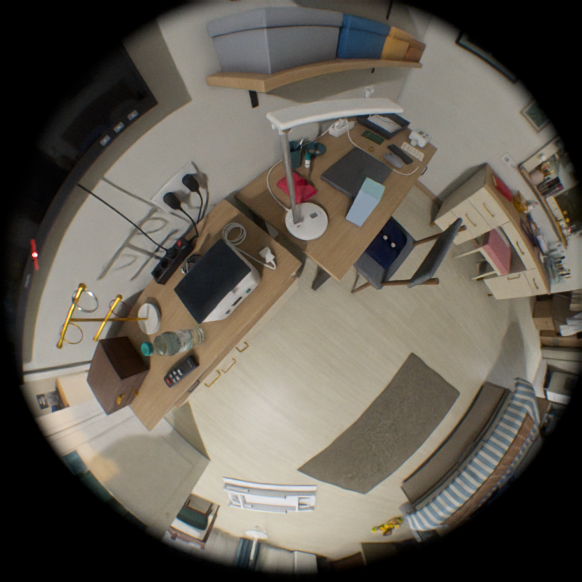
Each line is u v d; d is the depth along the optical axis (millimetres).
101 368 297
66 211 146
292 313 1250
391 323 1223
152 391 412
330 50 167
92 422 443
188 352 445
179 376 411
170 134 253
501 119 353
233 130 378
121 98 93
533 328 1105
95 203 205
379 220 586
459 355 1138
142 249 415
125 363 352
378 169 611
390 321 1226
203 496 815
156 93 151
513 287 853
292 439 1044
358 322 1230
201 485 865
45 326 156
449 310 1227
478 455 473
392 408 1066
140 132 193
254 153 519
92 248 252
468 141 704
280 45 122
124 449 486
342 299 1265
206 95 233
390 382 1124
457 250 1339
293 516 776
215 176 471
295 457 1000
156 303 474
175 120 234
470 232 1010
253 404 1111
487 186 638
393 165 647
